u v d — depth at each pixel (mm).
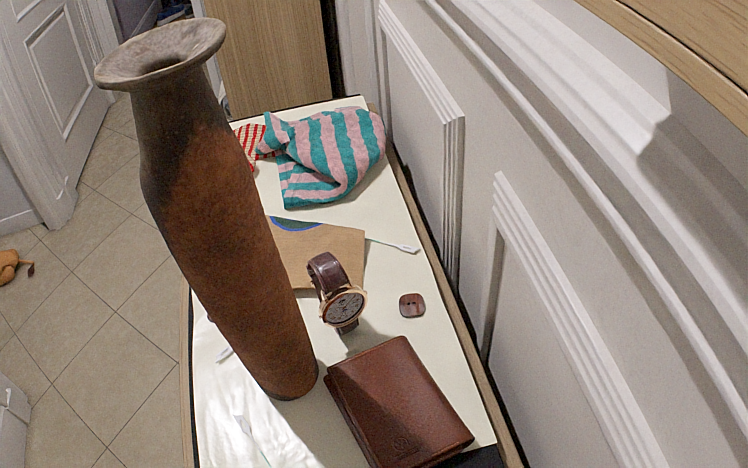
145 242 1558
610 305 244
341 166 553
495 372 473
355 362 401
